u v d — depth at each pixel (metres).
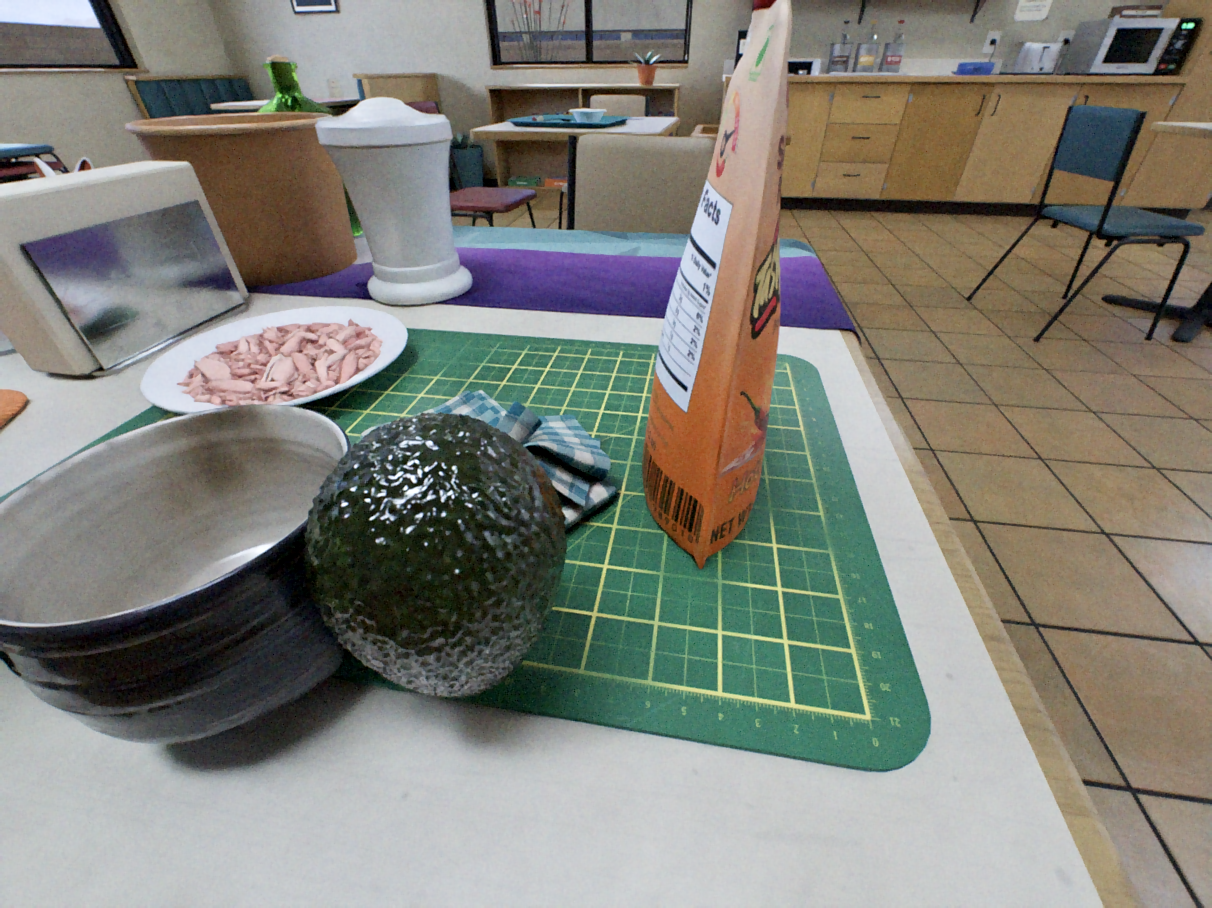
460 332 0.431
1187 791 0.808
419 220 0.451
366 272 0.567
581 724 0.175
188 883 0.140
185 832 0.150
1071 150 2.008
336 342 0.370
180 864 0.144
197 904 0.137
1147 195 3.713
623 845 0.147
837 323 0.442
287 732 0.173
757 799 0.156
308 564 0.127
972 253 3.179
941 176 3.840
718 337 0.176
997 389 1.829
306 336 0.375
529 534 0.128
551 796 0.157
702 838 0.149
